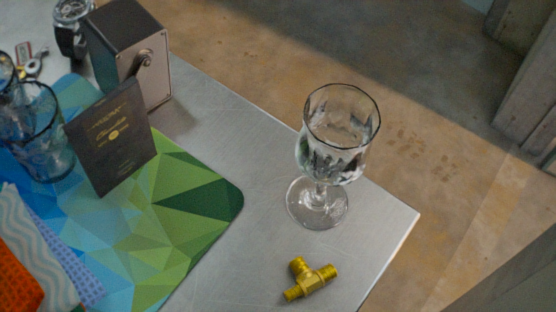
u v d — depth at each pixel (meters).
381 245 0.550
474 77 1.821
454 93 1.781
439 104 1.754
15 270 0.456
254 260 0.537
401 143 1.673
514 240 1.528
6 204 0.510
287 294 0.506
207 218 0.552
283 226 0.556
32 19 0.682
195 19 1.884
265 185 0.577
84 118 0.447
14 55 0.651
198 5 1.919
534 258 0.345
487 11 1.993
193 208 0.557
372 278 0.533
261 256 0.539
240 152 0.595
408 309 1.419
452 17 1.960
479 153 1.670
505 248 1.514
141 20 0.533
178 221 0.549
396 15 1.943
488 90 1.797
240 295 0.519
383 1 1.976
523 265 0.362
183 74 0.644
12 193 0.517
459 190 1.602
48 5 0.695
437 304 1.427
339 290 0.525
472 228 1.542
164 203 0.558
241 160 0.591
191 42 1.831
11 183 0.559
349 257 0.543
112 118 0.476
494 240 1.526
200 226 0.548
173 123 0.610
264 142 0.603
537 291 0.296
